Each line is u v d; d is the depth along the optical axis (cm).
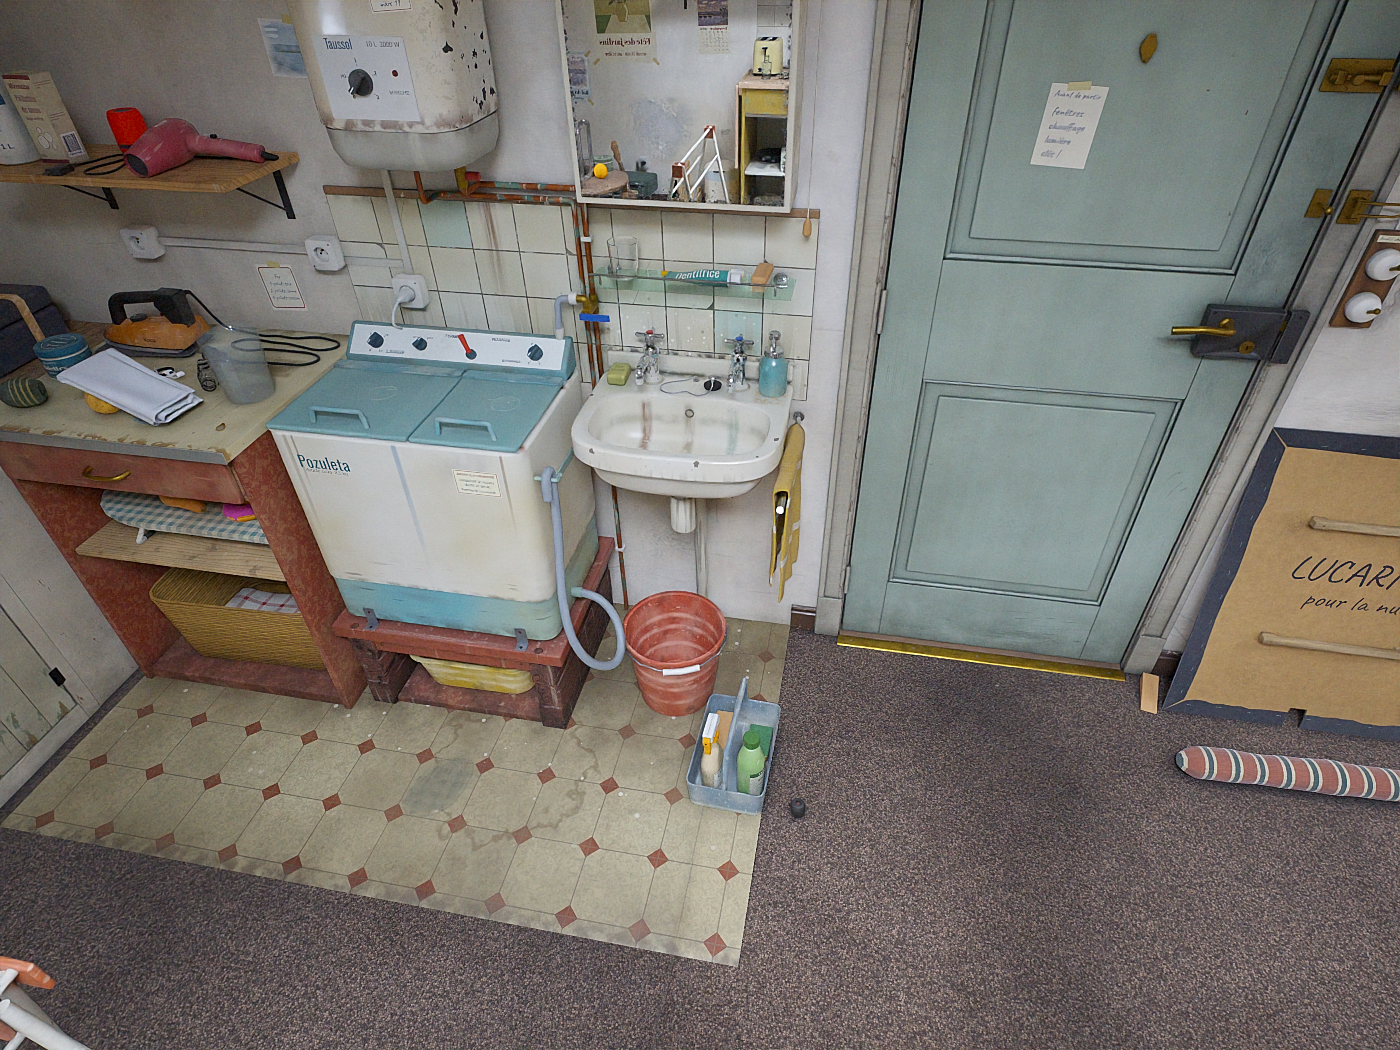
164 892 177.6
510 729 211.5
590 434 172.4
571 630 183.6
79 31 170.1
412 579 187.8
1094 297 165.9
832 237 168.1
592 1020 156.7
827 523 212.3
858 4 142.1
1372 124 139.2
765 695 219.9
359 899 176.0
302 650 217.7
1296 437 175.6
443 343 187.3
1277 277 157.2
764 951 166.8
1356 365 164.7
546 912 173.2
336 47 137.0
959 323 174.5
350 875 180.1
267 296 202.7
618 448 167.3
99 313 215.9
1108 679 223.9
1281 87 138.8
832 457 199.3
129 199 192.8
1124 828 188.2
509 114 164.6
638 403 187.0
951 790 196.5
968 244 165.1
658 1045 153.2
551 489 166.6
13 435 169.2
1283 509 183.8
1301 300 157.8
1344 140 141.4
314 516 180.6
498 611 189.8
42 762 203.8
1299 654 200.4
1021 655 231.0
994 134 151.2
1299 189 147.3
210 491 171.0
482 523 172.3
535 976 163.2
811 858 182.8
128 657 225.9
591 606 222.9
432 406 172.0
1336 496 180.2
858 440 195.4
